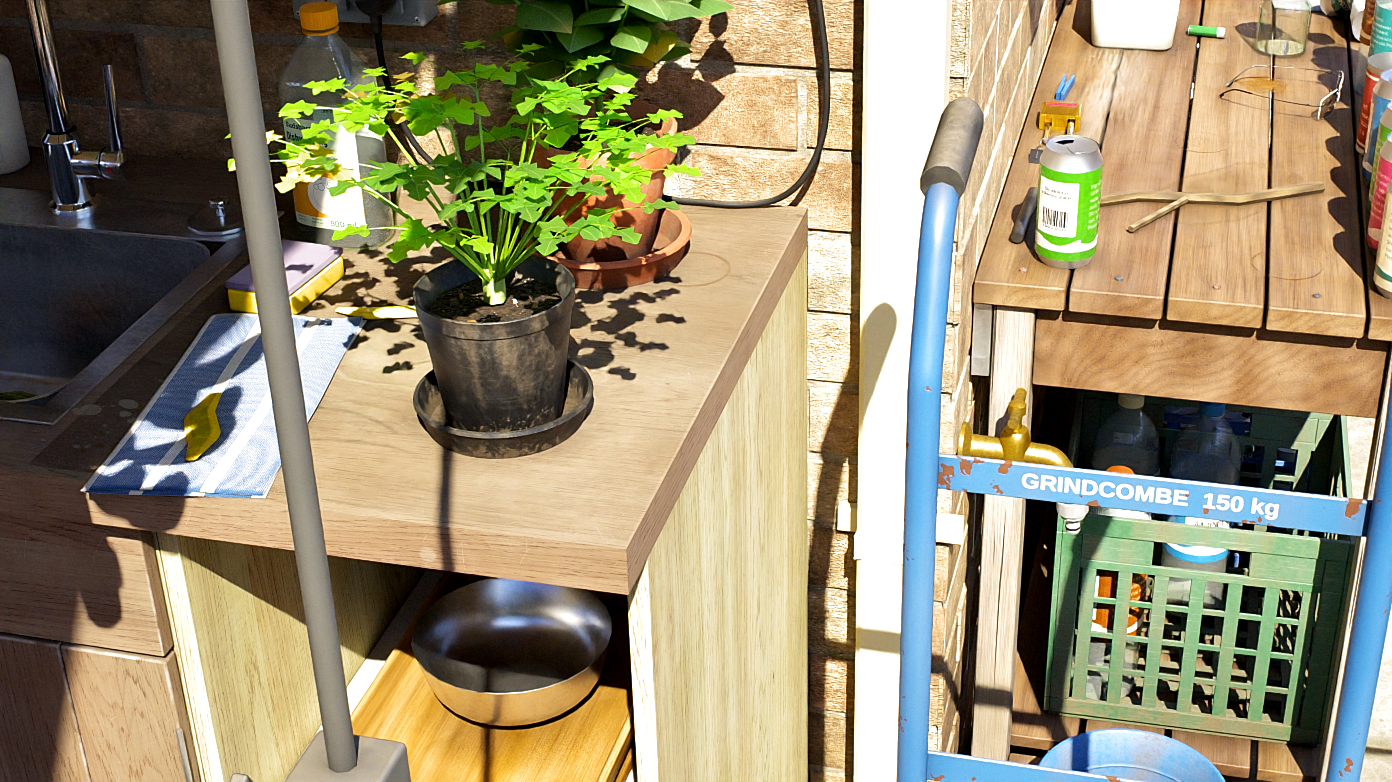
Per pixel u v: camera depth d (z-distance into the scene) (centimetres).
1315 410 203.8
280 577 177.9
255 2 200.2
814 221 195.3
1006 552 221.0
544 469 150.5
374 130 142.0
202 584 163.5
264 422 157.6
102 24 206.6
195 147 210.5
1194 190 223.3
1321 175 226.1
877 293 190.3
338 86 147.4
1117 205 220.2
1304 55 261.7
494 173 139.6
